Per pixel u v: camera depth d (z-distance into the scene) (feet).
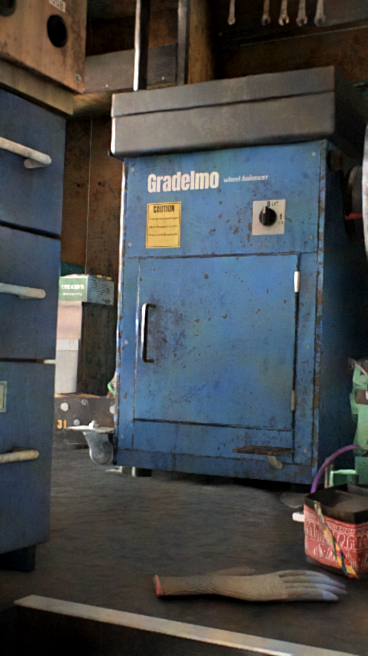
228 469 5.991
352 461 6.402
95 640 2.822
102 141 9.121
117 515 4.758
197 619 2.853
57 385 8.324
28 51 3.109
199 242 6.189
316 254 5.786
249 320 5.966
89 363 8.384
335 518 3.512
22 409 3.244
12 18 3.028
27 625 2.947
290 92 5.845
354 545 3.455
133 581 3.323
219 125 6.075
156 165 6.385
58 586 3.211
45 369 3.368
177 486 5.983
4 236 3.142
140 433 6.323
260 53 8.348
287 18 7.747
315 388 5.739
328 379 5.883
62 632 2.882
